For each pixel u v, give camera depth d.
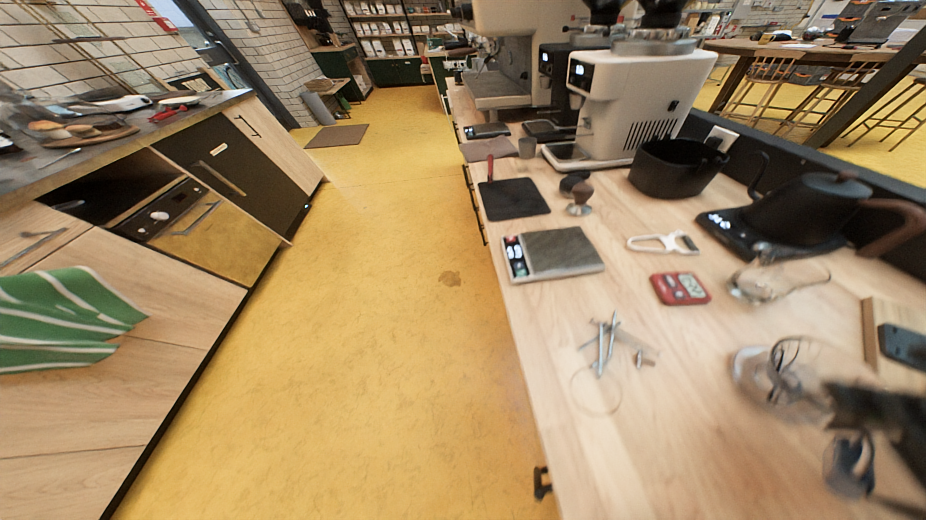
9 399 0.655
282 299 1.410
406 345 1.200
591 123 0.690
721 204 0.608
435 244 1.724
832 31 4.373
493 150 0.861
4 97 1.032
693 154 0.656
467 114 1.190
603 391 0.315
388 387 1.066
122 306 0.820
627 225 0.556
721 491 0.248
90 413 0.769
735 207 0.553
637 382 0.322
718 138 0.681
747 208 0.513
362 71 5.109
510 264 0.452
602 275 0.452
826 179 0.417
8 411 0.650
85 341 0.731
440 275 1.518
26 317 0.653
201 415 1.004
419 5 4.785
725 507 0.240
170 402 0.946
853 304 0.399
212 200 1.274
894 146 2.621
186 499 0.828
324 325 1.286
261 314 1.341
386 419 0.982
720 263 0.468
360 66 5.036
